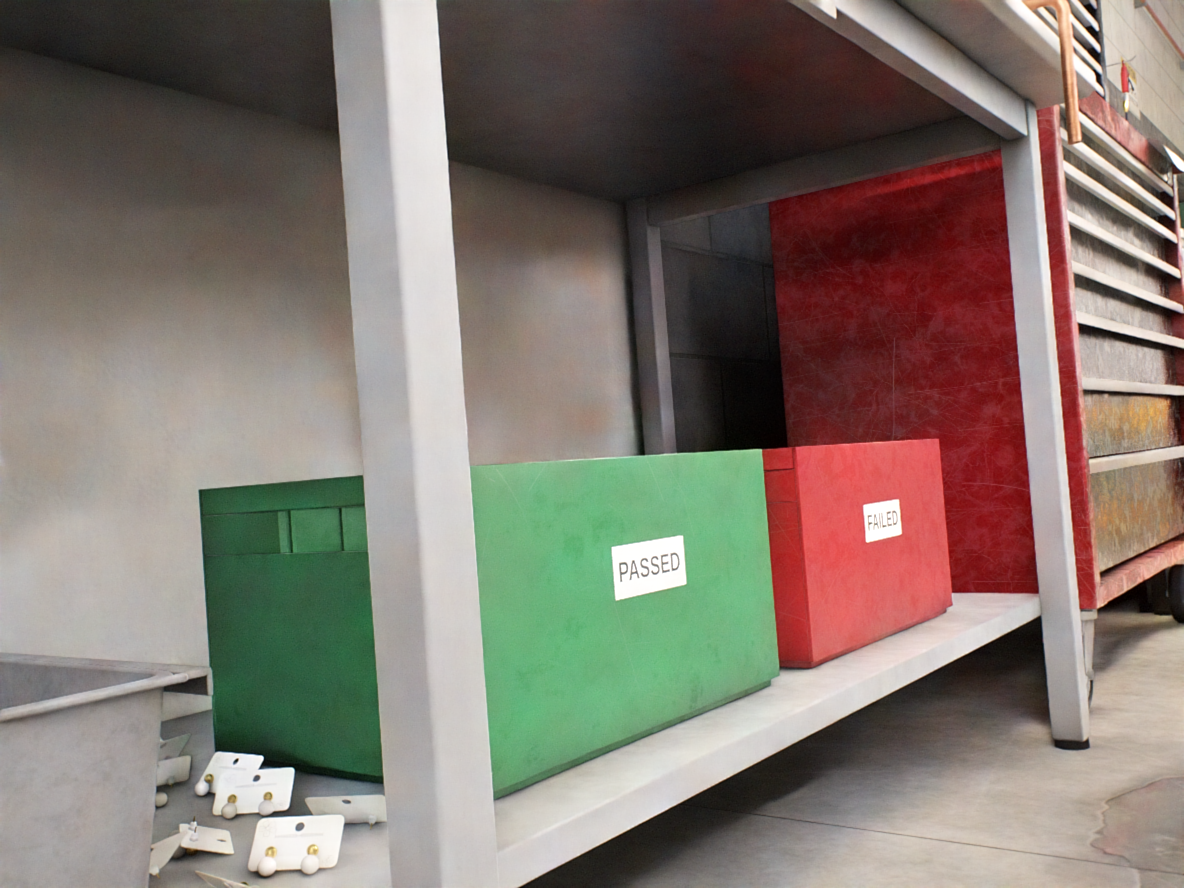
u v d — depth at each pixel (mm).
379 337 564
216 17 1059
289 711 848
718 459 988
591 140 1536
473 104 1354
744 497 1020
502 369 1636
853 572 1194
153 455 1181
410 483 553
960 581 1733
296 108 1323
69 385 1115
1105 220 1981
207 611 908
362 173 568
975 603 1487
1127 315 2066
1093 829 1178
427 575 551
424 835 552
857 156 1644
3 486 1056
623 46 1206
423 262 565
